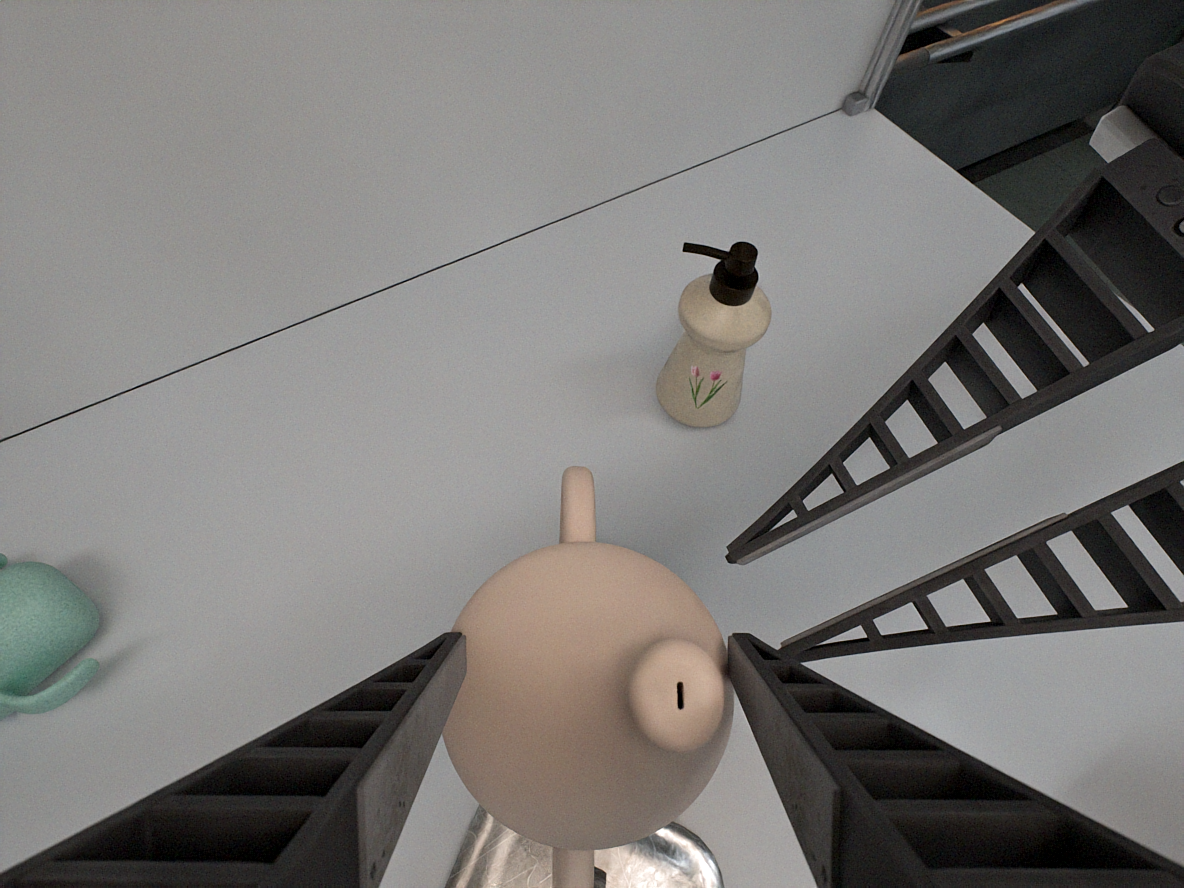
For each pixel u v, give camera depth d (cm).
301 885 6.8
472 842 40.1
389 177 53.9
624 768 13.4
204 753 42.6
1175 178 13.4
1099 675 47.0
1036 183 208.2
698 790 14.5
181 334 54.8
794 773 9.9
